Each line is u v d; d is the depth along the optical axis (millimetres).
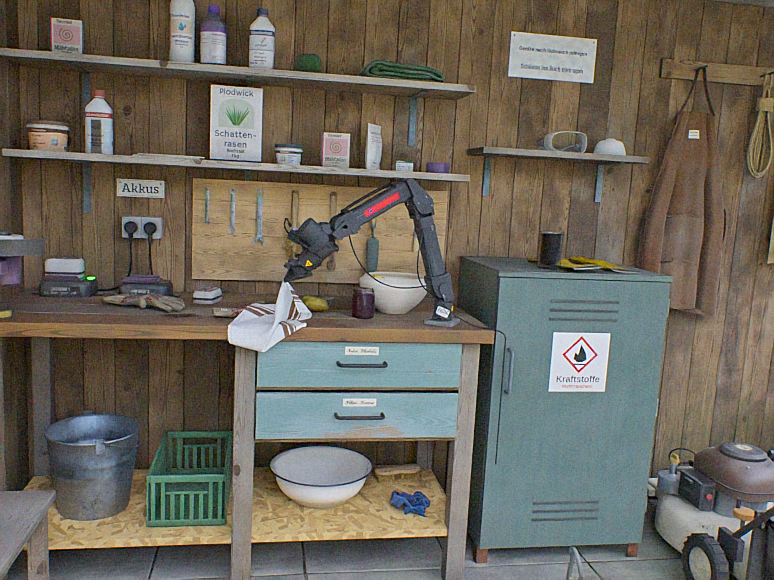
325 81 2317
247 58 2471
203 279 2563
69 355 2526
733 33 2755
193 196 2492
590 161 2649
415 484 2589
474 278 2513
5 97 2236
